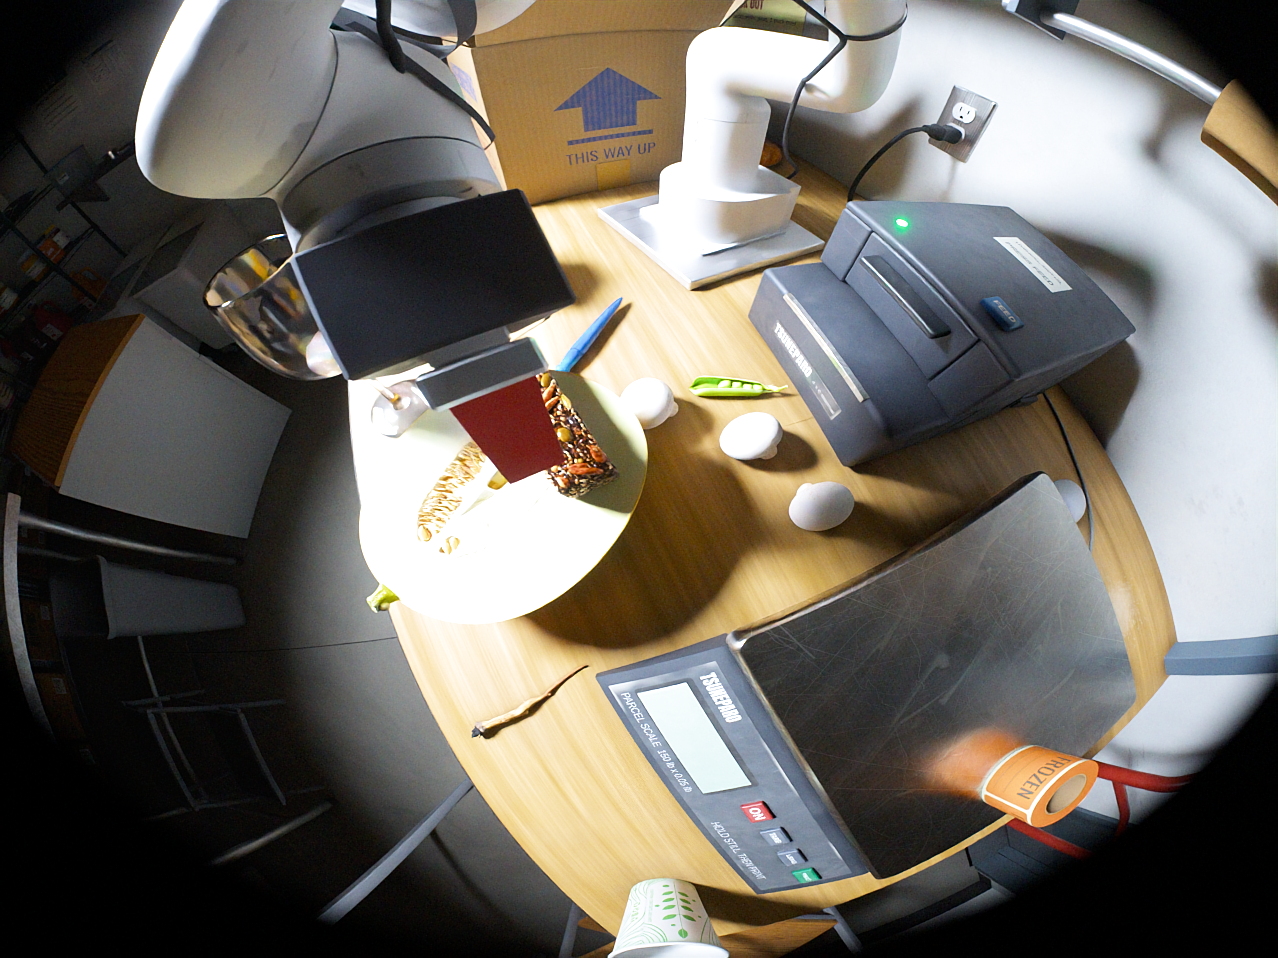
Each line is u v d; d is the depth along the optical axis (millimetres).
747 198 390
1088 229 270
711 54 241
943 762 149
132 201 920
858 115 470
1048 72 182
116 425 620
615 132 453
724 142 331
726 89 273
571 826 173
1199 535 202
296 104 62
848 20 129
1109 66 115
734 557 298
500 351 101
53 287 895
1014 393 250
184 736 584
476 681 245
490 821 643
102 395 571
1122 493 302
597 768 208
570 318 416
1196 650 142
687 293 433
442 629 266
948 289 222
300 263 78
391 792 666
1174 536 238
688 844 161
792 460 338
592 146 465
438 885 408
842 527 308
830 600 225
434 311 94
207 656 832
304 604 1004
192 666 792
